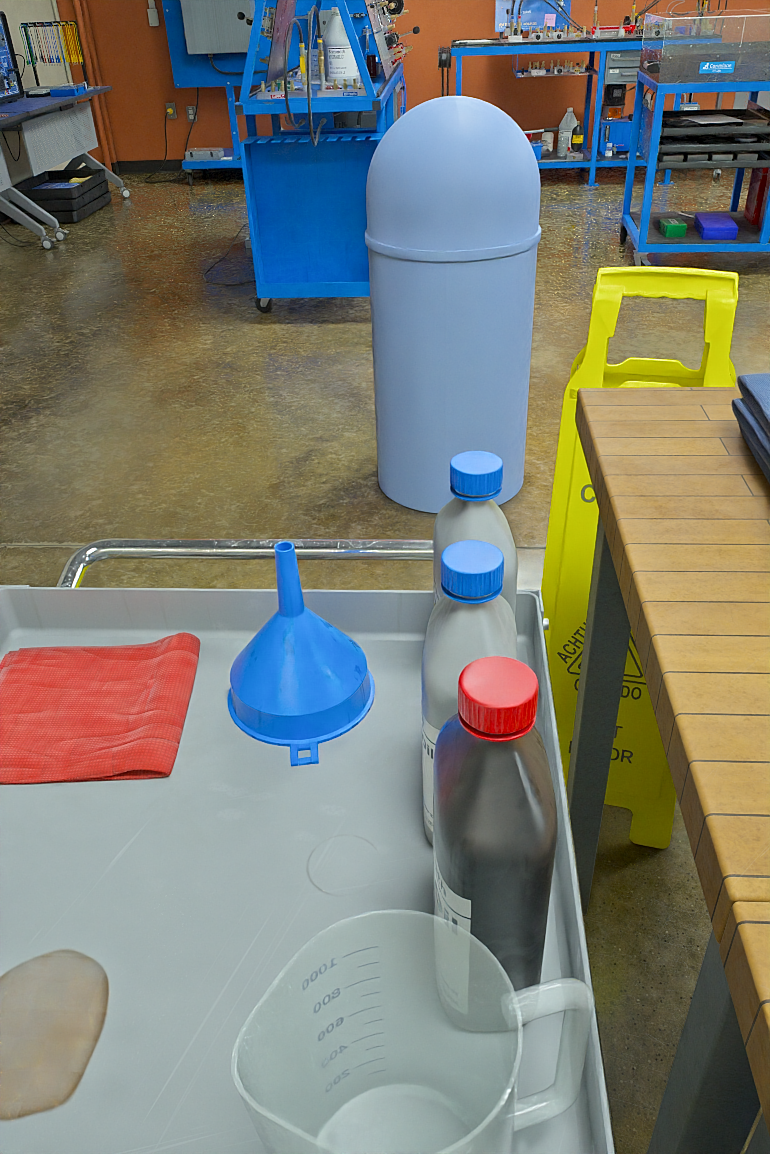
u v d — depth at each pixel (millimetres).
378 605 796
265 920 572
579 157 6496
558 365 3540
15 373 3681
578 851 1374
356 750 696
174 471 2877
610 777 1532
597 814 1324
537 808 419
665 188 6355
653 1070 1255
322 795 658
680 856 1557
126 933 567
